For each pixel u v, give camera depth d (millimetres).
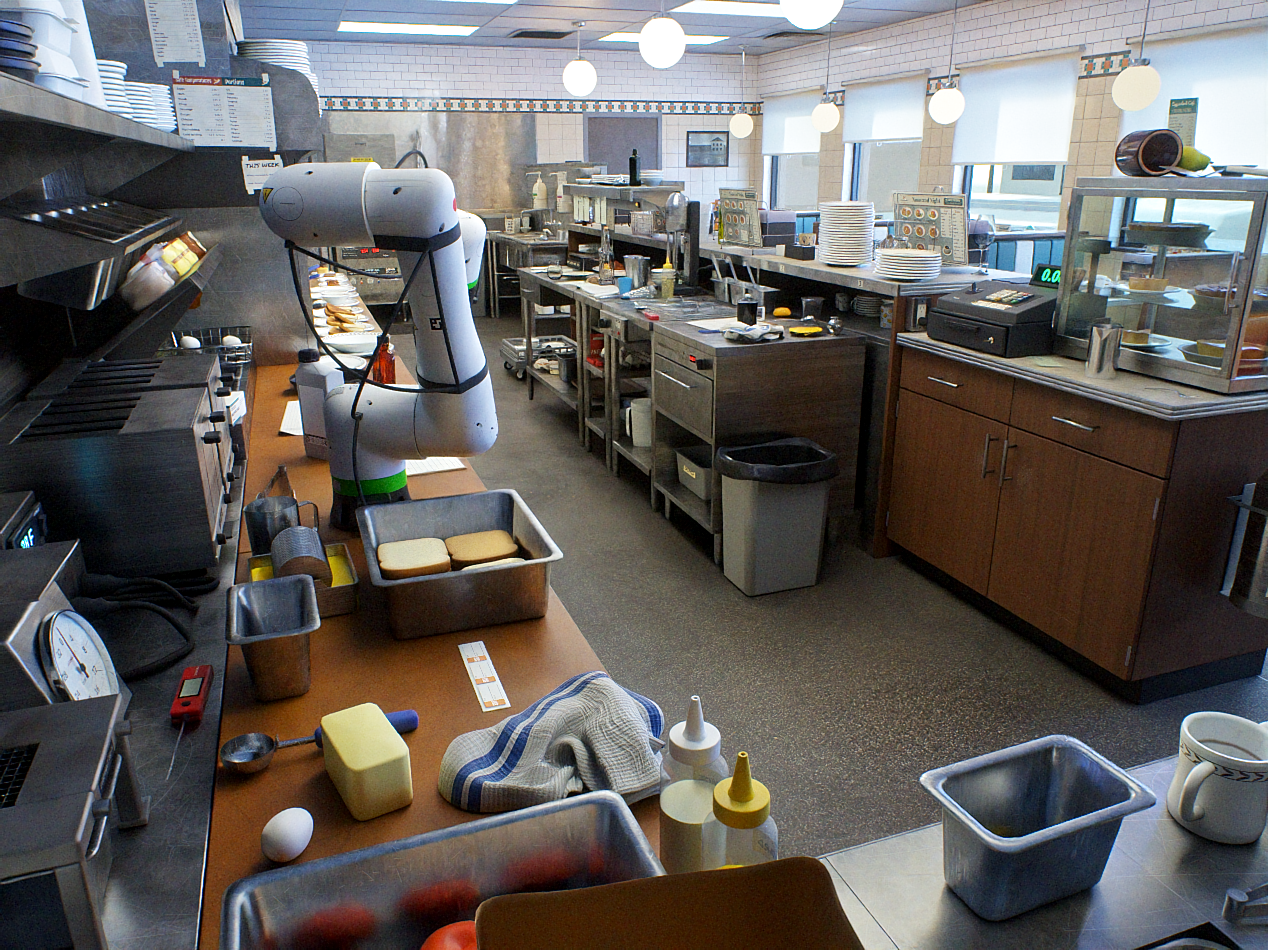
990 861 741
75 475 1370
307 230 1376
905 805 2282
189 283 2065
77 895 707
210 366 1847
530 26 8364
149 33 2730
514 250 8903
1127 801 762
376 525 1510
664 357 3831
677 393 3726
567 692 1082
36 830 703
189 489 1431
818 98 9586
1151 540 2486
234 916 678
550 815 788
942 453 3272
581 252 7146
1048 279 3077
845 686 2808
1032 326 2921
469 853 768
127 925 799
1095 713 2656
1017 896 757
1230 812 844
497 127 9966
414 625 1273
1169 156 2622
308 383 2038
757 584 3383
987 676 2855
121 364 1892
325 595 1331
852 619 3223
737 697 2755
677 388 3720
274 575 1331
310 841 899
